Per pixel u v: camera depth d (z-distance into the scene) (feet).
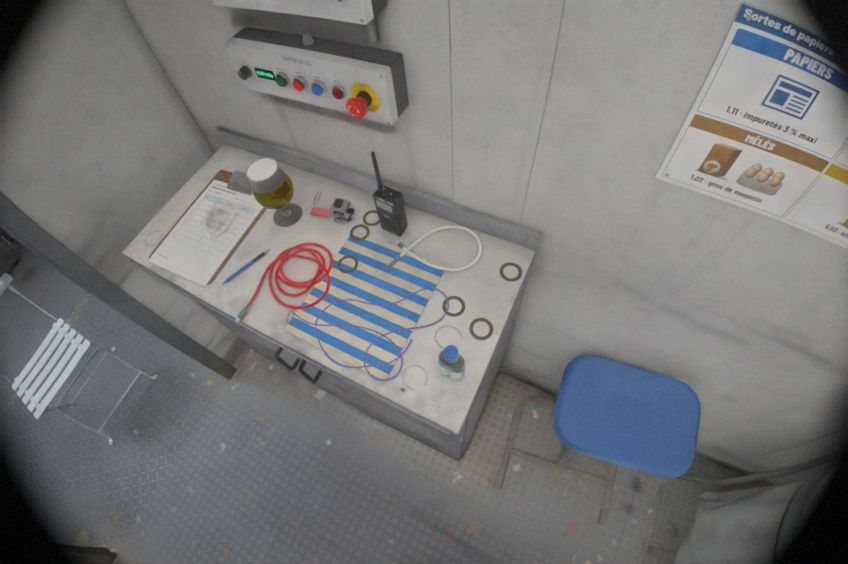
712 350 3.073
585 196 2.458
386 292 2.965
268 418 5.747
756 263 2.197
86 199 3.269
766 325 2.545
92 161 3.204
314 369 4.083
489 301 2.875
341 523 4.968
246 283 3.111
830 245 1.834
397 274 3.039
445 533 4.832
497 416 5.541
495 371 4.420
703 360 3.245
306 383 5.987
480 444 5.367
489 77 2.101
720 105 1.625
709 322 2.824
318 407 5.787
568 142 2.200
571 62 1.825
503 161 2.544
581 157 2.239
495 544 4.720
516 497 4.987
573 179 2.395
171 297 4.553
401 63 2.256
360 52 2.264
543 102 2.072
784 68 1.361
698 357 3.246
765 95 1.486
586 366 3.348
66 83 2.760
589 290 3.232
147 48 3.269
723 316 2.698
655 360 3.617
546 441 5.316
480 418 5.545
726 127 1.686
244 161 3.850
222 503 5.158
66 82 2.757
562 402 3.248
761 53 1.372
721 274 2.406
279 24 2.444
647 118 1.862
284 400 5.873
